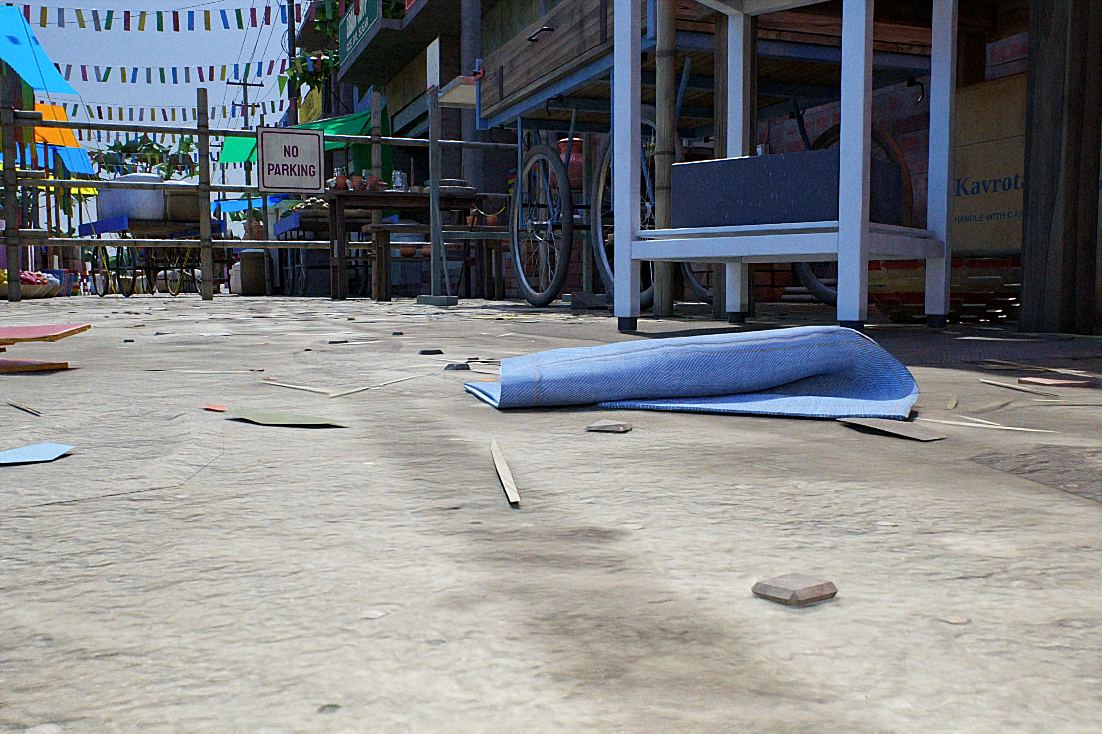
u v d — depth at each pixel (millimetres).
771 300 4707
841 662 182
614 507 309
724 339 587
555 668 179
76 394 657
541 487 340
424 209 7506
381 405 588
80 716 159
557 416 533
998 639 194
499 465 371
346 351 1070
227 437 460
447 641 192
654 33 2433
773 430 471
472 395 626
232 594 222
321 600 218
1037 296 1375
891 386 580
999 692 168
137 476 354
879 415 494
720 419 511
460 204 7259
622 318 1452
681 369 570
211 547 263
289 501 320
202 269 7128
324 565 245
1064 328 1350
